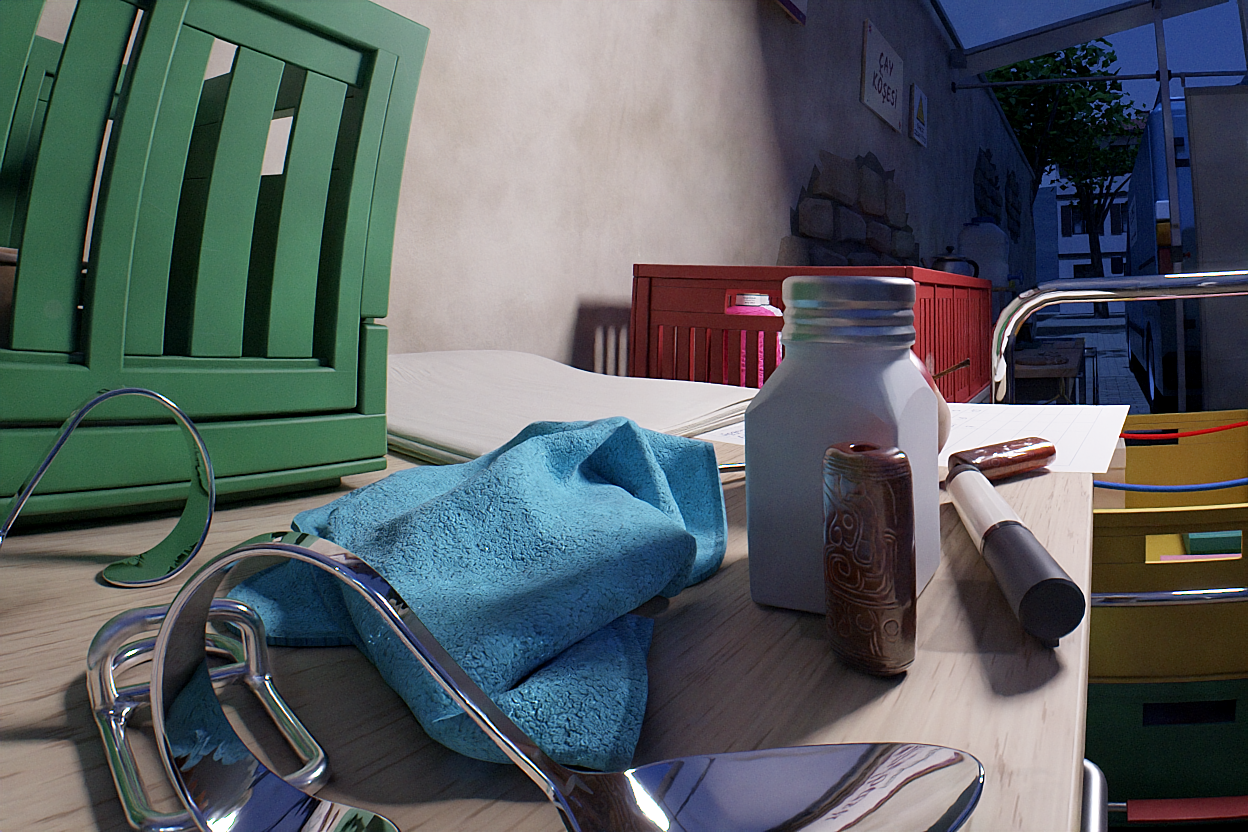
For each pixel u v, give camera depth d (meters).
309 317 0.172
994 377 0.620
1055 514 0.244
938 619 0.154
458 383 0.399
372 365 0.194
